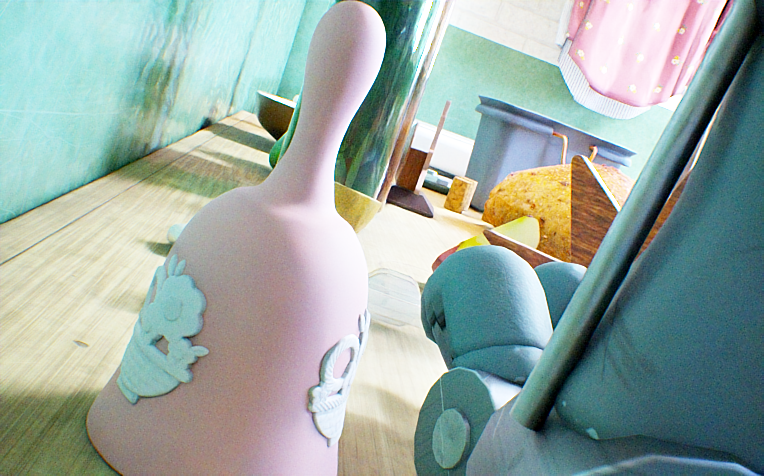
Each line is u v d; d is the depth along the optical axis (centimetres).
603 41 224.5
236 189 18.4
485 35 243.2
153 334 17.4
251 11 96.5
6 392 18.7
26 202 33.6
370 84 18.1
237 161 69.5
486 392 9.0
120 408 17.6
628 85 228.9
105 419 17.8
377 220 65.2
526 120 99.0
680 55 228.3
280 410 17.3
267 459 17.3
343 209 46.2
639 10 227.0
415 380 29.9
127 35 41.3
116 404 17.7
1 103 27.3
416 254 56.3
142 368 17.4
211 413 16.9
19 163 31.2
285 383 17.2
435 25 241.2
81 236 32.5
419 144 135.2
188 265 17.3
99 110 40.6
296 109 84.6
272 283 16.8
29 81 29.3
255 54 121.8
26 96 29.5
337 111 17.9
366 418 24.7
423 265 53.1
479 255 10.4
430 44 242.2
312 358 17.4
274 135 88.5
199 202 47.1
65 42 31.9
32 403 18.6
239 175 62.4
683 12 228.0
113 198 40.6
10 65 27.0
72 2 31.2
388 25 109.1
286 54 221.7
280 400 17.2
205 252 17.1
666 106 253.0
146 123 54.0
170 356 17.0
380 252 52.2
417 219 74.7
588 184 26.8
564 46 235.4
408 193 79.7
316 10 237.0
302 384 17.4
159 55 51.0
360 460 21.8
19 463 16.2
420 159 80.1
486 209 86.0
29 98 29.9
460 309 10.0
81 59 34.8
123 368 18.0
